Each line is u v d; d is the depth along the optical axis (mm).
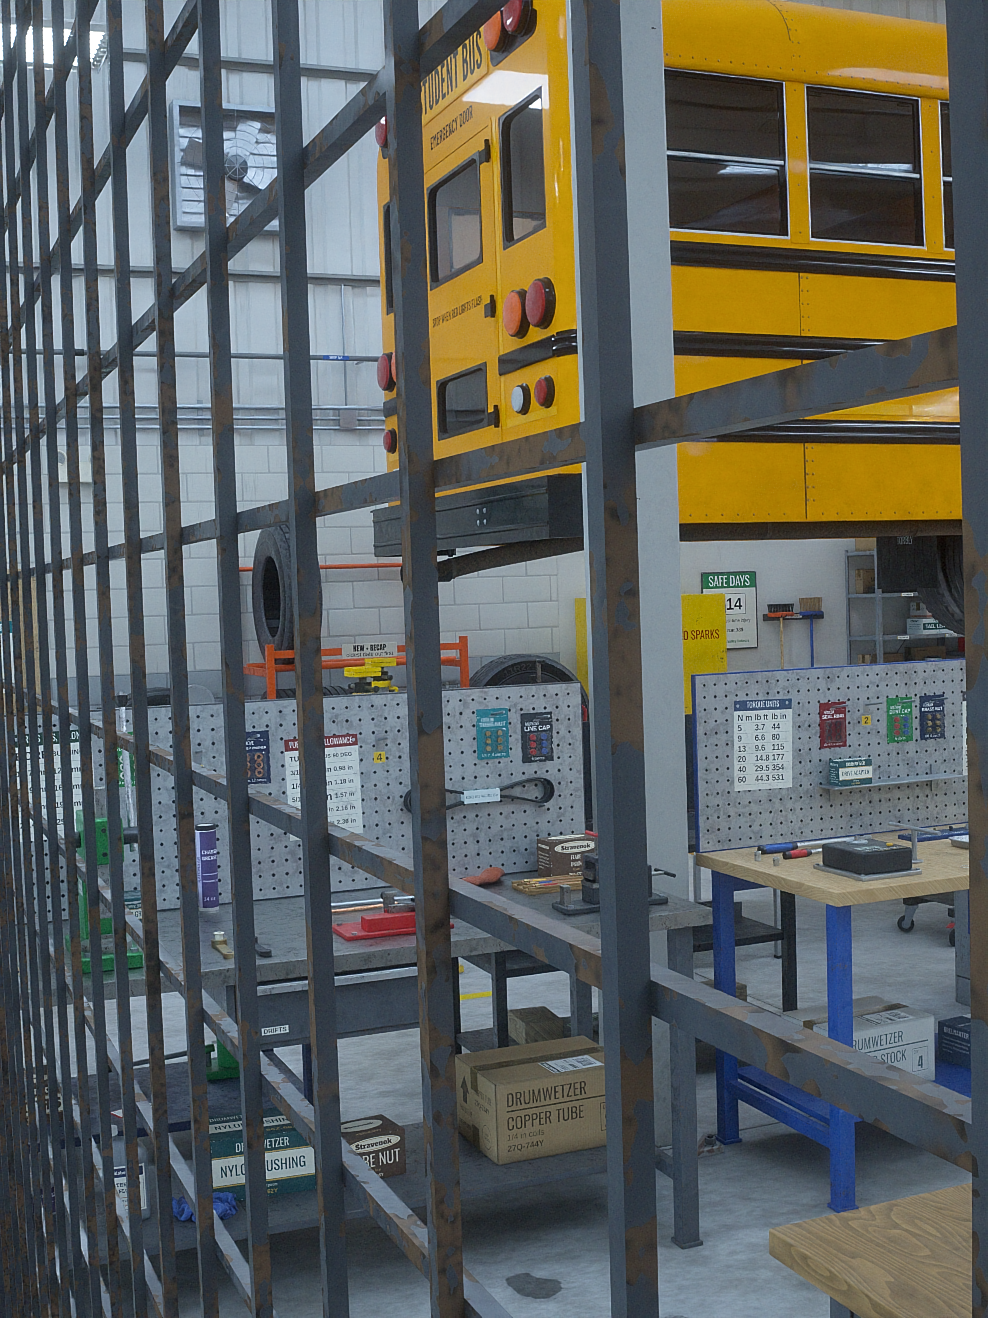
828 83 6517
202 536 301
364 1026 3646
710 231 6338
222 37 11208
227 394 272
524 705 4541
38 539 550
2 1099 888
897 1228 2139
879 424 6654
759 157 6428
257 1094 278
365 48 11619
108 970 3489
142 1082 4932
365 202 11655
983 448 89
